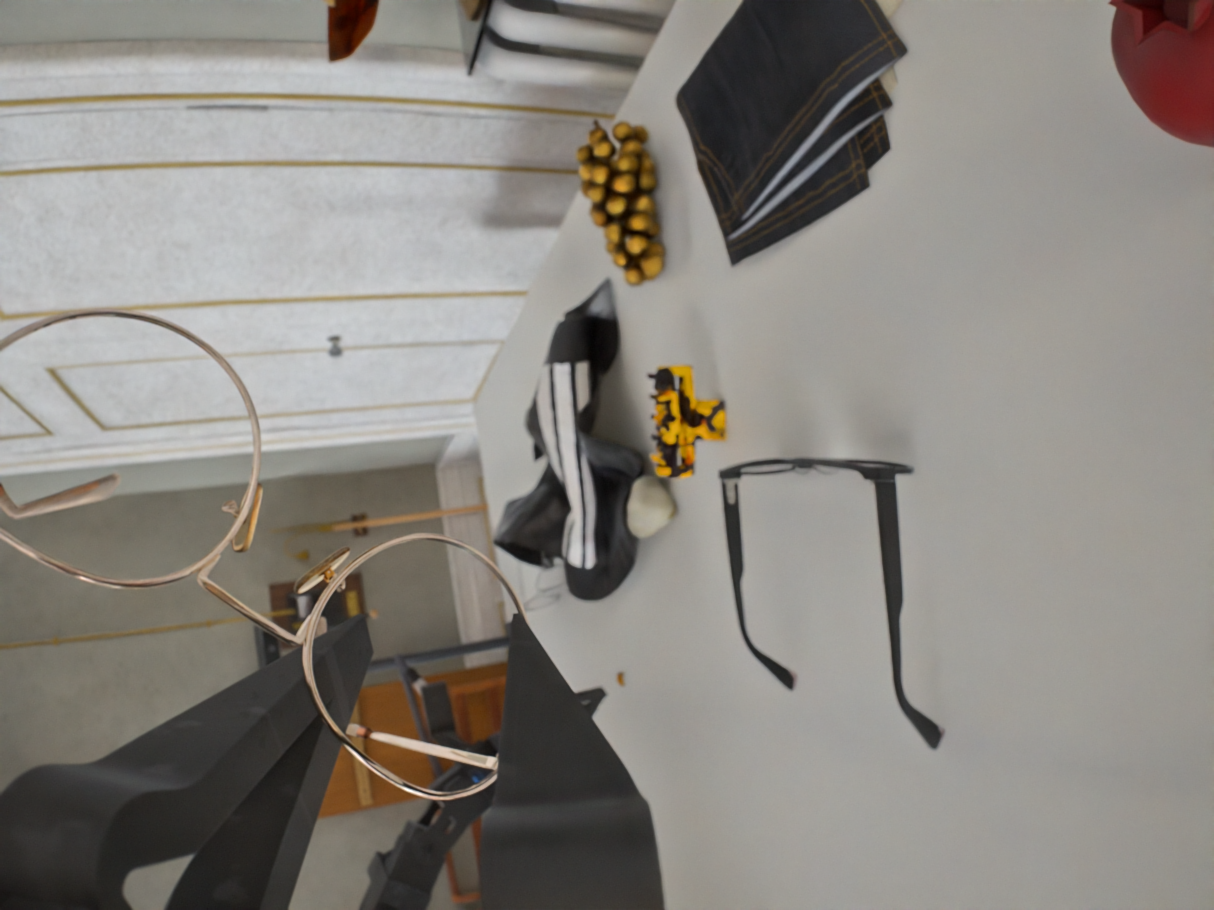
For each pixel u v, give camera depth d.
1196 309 0.202
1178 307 0.208
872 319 0.352
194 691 2.370
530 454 0.933
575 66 0.689
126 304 1.285
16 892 0.067
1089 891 0.241
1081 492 0.250
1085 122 0.231
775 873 0.462
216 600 2.501
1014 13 0.250
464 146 1.078
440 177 1.151
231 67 0.770
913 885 0.338
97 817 0.070
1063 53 0.234
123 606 2.370
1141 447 0.226
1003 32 0.257
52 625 2.253
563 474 0.671
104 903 0.067
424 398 2.186
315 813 0.116
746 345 0.459
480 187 1.197
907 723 0.344
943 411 0.314
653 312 0.577
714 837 0.543
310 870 2.304
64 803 0.072
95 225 1.031
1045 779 0.266
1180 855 0.207
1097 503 0.244
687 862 0.591
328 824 2.382
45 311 1.223
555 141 1.112
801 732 0.430
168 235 1.113
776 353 0.430
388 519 2.778
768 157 0.391
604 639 0.737
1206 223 0.195
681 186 0.517
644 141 0.552
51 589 2.289
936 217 0.306
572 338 0.648
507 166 1.151
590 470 0.677
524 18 0.614
